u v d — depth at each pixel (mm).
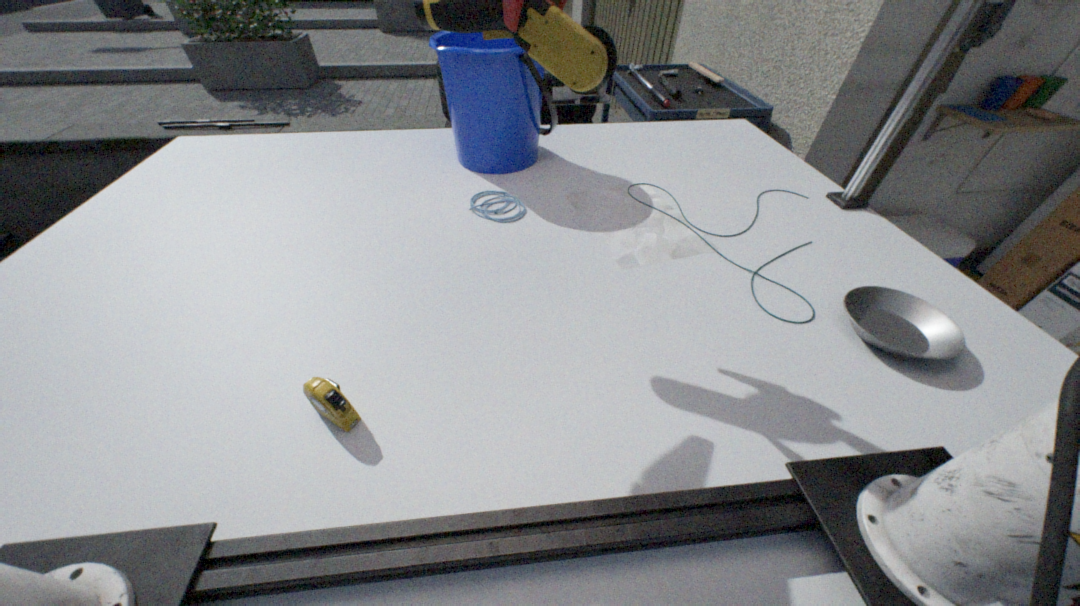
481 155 941
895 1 1054
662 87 1638
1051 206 1722
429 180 948
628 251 744
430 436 472
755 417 493
